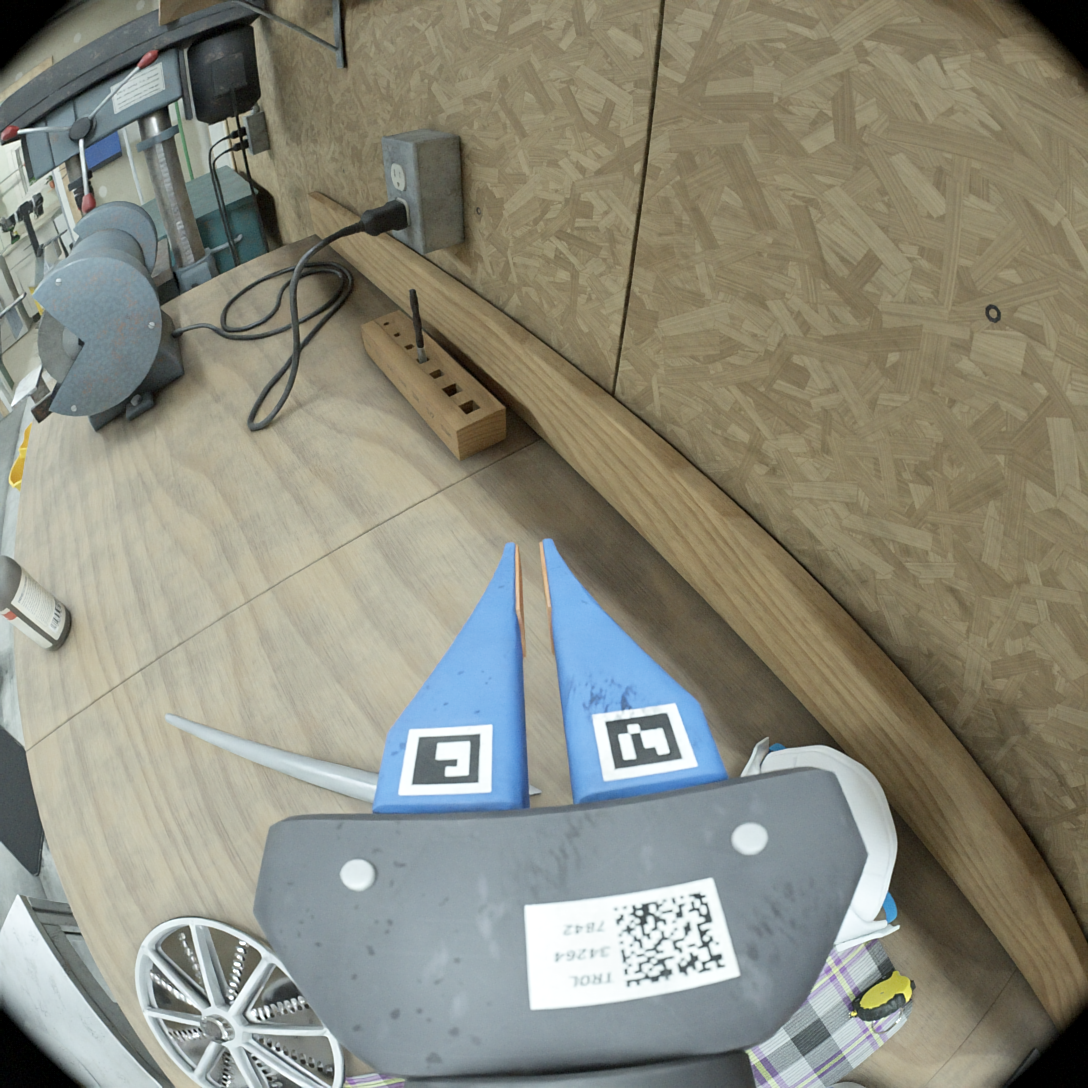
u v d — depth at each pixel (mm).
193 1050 159
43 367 362
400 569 413
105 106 407
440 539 430
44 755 281
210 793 297
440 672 125
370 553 421
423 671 365
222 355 589
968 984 186
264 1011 202
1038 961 150
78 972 209
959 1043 144
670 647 381
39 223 2189
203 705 336
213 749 317
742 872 62
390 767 97
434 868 68
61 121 350
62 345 350
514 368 471
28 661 329
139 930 217
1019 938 179
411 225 431
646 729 101
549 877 66
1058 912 145
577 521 444
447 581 408
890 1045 173
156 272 737
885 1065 160
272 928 57
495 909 62
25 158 346
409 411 518
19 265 2200
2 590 262
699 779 90
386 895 64
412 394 501
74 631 356
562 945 55
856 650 283
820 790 75
